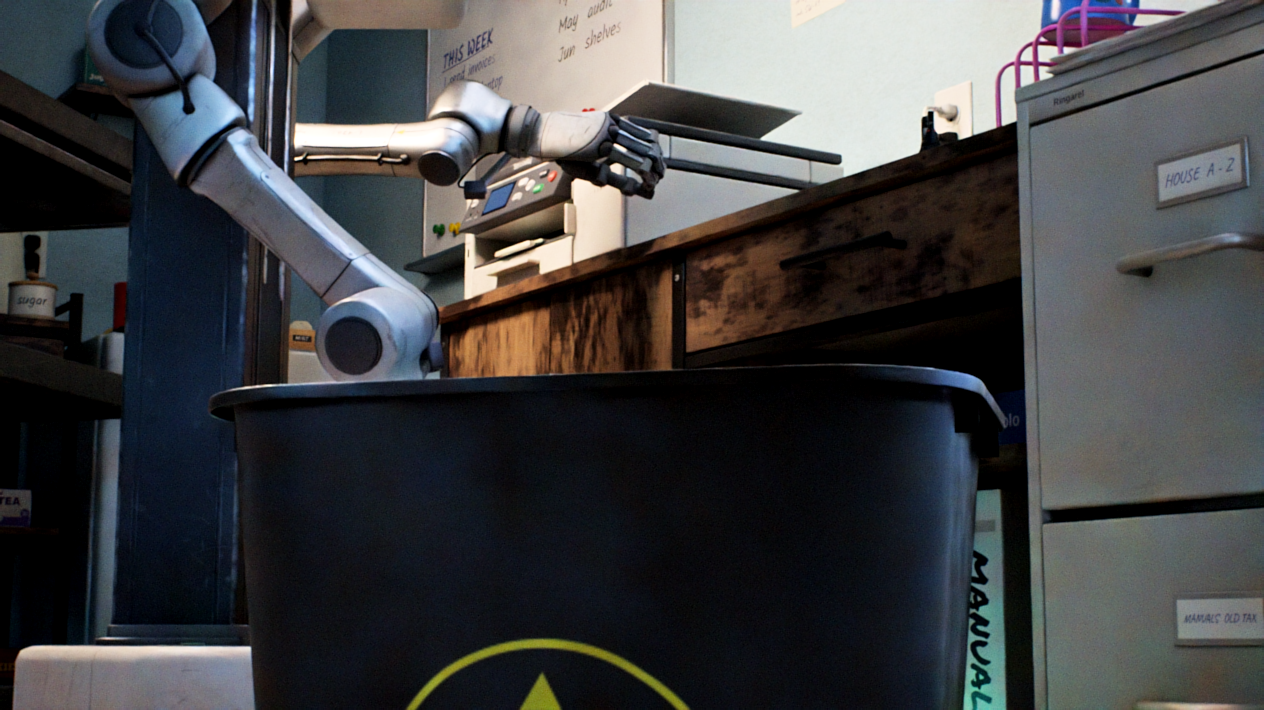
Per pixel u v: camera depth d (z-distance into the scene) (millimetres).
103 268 3999
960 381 810
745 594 799
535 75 3467
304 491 857
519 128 2193
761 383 805
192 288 1775
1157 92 1413
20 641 3804
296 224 1620
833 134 2720
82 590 3453
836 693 789
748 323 2073
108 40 1609
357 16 2007
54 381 2707
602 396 824
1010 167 1744
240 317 1771
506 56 3571
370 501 848
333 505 852
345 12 1995
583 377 814
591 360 2349
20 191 2831
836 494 795
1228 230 1345
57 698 1659
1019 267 1723
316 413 858
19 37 3965
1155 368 1391
